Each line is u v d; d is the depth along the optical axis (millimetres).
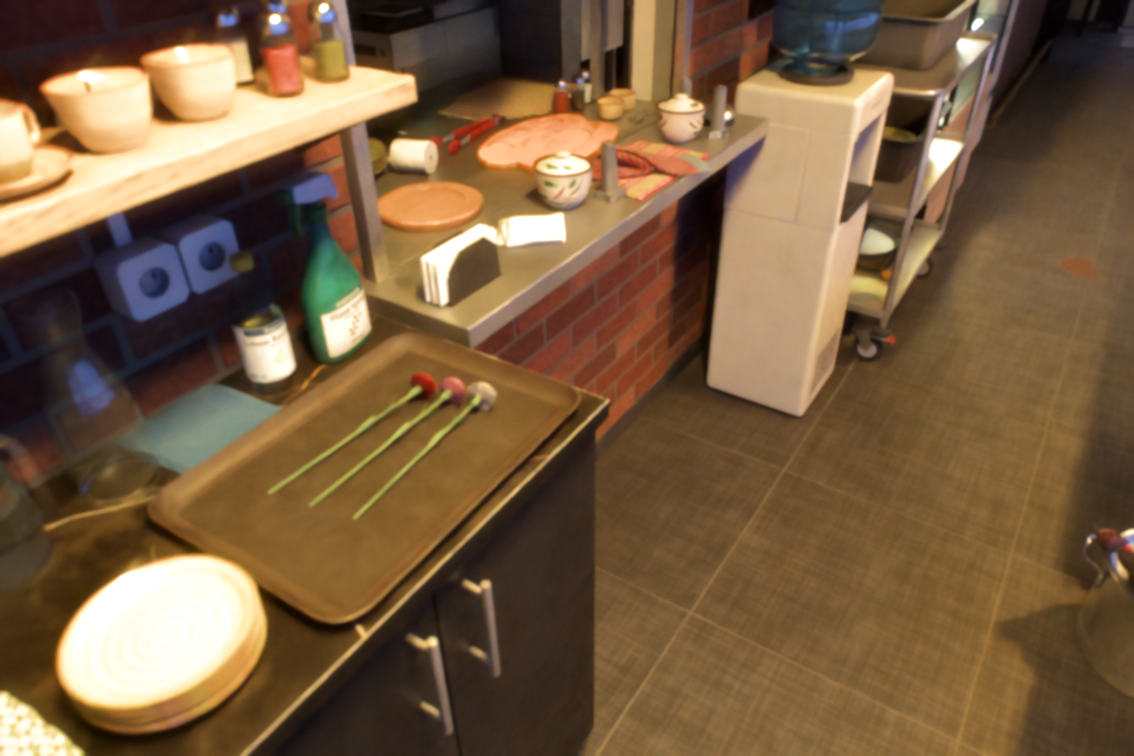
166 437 1042
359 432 1029
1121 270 3283
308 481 968
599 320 2103
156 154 755
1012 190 3984
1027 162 4293
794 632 1864
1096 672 1765
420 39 3289
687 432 2472
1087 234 3563
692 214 2403
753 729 1669
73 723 718
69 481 982
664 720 1689
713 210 2538
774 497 2232
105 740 704
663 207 1666
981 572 2001
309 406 1085
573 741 1488
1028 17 5094
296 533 898
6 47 809
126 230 962
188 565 799
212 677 699
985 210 3792
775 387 2486
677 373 2708
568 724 1435
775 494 2241
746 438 2444
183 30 954
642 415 2545
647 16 2058
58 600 832
